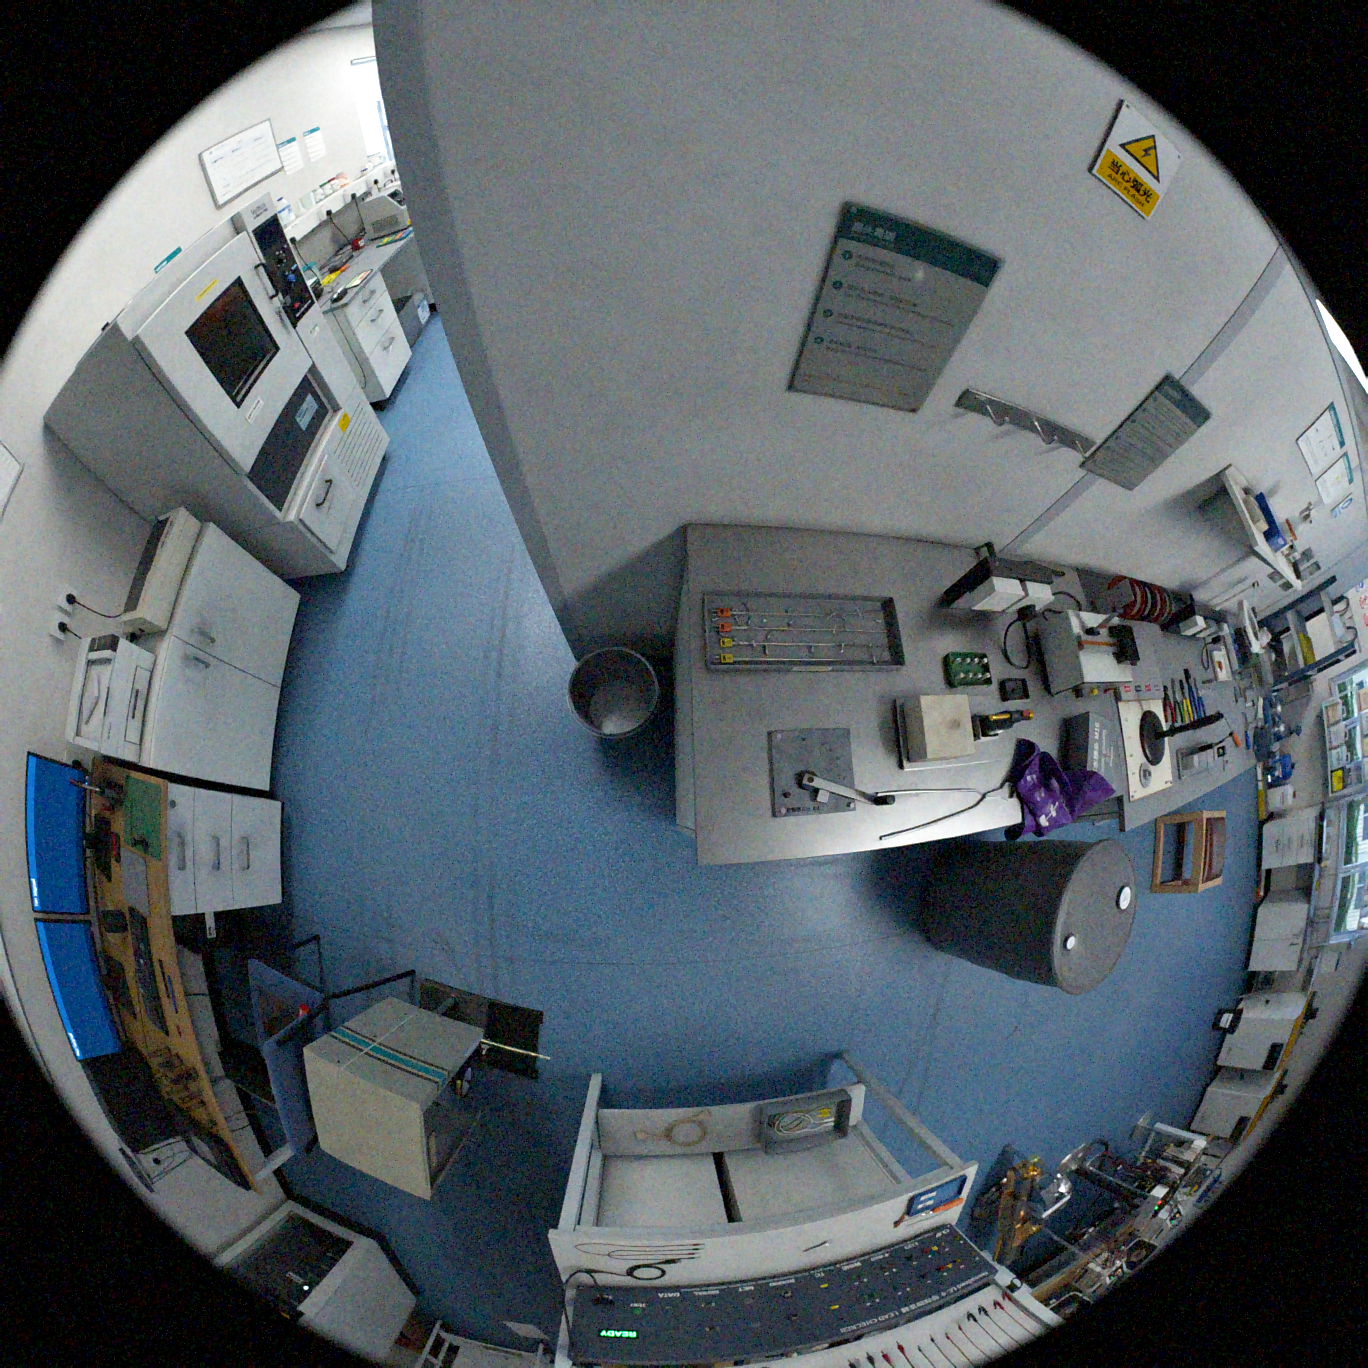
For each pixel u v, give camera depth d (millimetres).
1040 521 822
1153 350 312
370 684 1626
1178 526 698
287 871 1369
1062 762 826
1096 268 245
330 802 1478
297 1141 455
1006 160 166
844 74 128
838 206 298
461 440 1997
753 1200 795
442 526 1845
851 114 178
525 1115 1182
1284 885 1184
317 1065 580
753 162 257
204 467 868
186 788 864
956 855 1470
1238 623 1093
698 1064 1307
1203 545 733
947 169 211
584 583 1157
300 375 1105
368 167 1234
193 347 543
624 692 1682
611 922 1453
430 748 1577
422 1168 526
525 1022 1304
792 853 750
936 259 334
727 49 118
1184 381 324
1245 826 1656
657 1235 470
